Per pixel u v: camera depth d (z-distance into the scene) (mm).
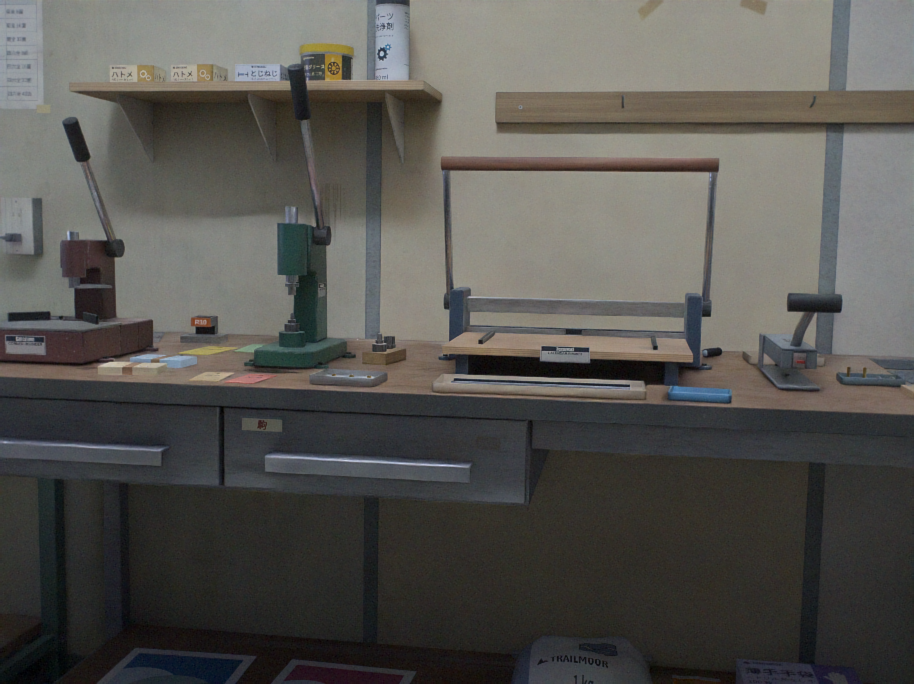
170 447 1598
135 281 2283
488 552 2218
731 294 2085
